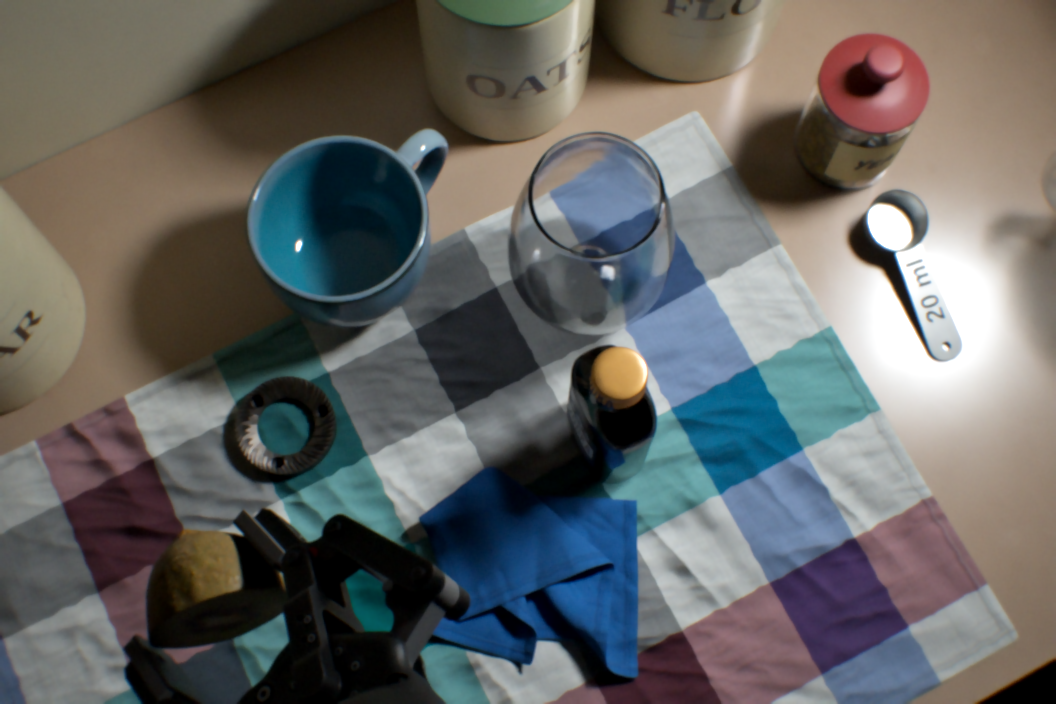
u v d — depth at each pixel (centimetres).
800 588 84.8
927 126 94.5
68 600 84.6
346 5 95.1
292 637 46.5
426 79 95.6
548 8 79.8
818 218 92.4
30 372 84.9
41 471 87.0
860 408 88.3
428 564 45.9
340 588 50.0
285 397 88.0
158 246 91.8
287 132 94.3
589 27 86.7
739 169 93.5
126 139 94.2
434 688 83.0
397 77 95.6
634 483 86.8
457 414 88.2
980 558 85.4
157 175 93.3
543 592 83.9
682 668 83.3
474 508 84.6
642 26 90.4
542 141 94.1
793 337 89.7
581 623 82.6
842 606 84.5
